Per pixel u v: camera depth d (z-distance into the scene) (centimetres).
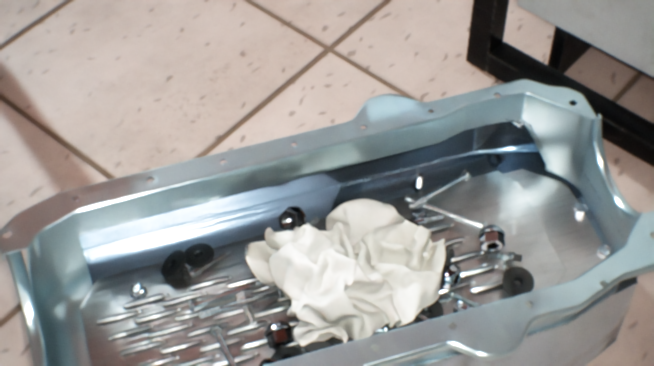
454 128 103.0
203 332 98.0
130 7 137.7
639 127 120.9
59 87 129.4
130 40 134.1
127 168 121.8
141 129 125.3
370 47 133.1
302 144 98.8
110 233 103.6
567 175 107.5
